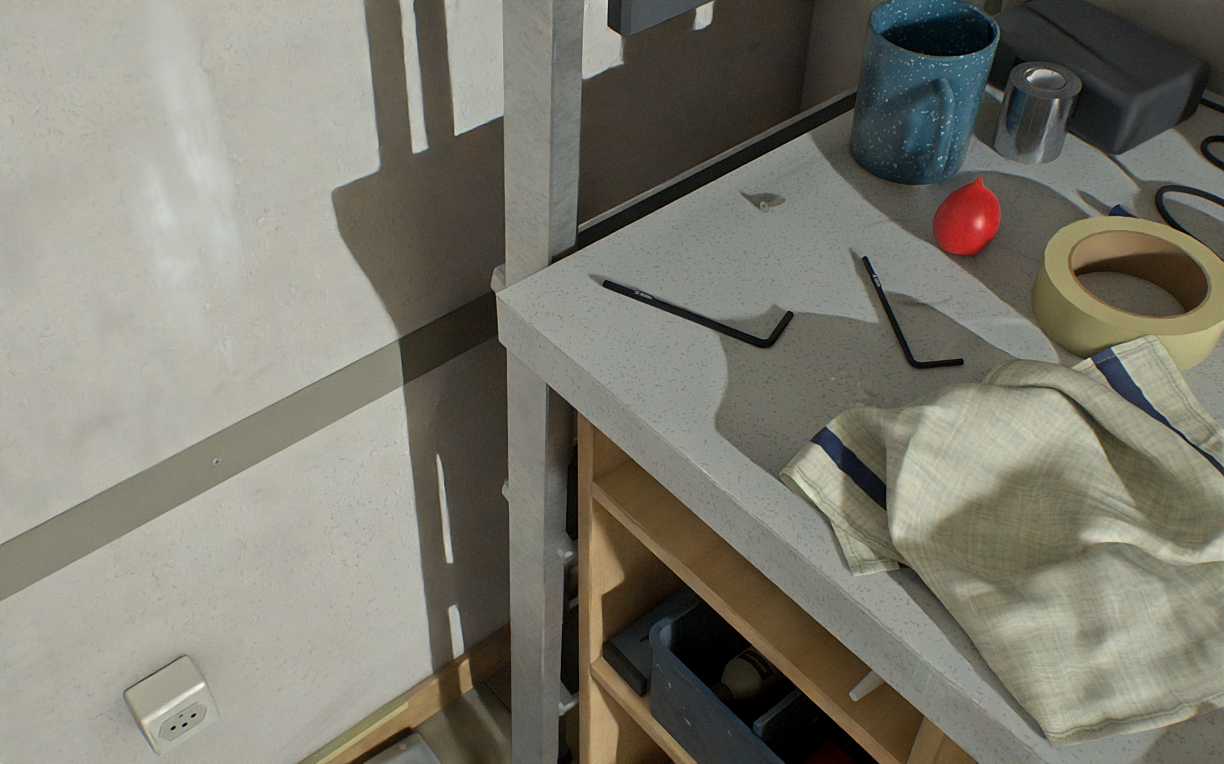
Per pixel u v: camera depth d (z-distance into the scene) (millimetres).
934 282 755
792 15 1176
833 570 604
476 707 1450
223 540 1065
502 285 846
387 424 1121
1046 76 830
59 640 1004
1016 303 742
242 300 933
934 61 753
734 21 1126
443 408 1161
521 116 725
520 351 752
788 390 689
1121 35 873
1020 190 821
